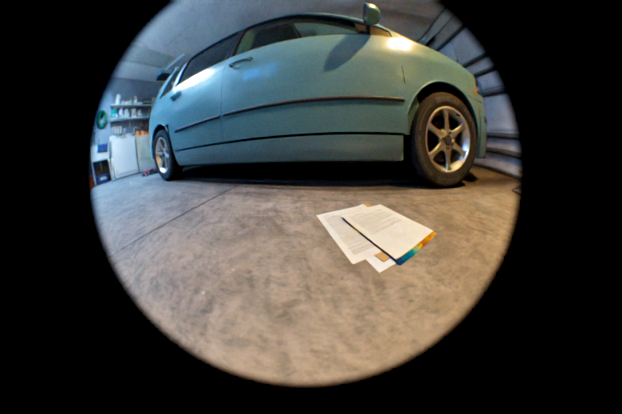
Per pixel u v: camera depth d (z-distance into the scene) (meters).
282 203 0.702
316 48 0.647
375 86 0.635
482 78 0.716
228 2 1.096
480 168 1.022
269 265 0.318
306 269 0.305
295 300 0.219
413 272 0.233
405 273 0.239
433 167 0.663
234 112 0.817
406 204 0.574
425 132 0.640
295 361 0.092
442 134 0.631
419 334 0.089
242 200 0.745
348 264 0.309
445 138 0.626
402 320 0.132
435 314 0.111
